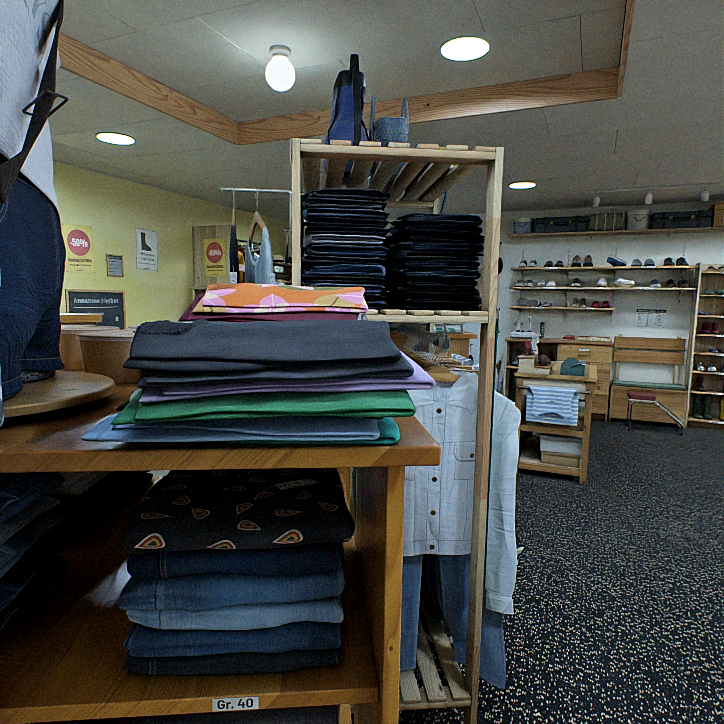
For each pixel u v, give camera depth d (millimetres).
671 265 5588
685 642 2084
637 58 2387
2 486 702
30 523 760
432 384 519
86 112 3202
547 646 2047
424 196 1983
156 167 4544
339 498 683
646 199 5026
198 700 572
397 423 598
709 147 3728
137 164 4449
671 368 5972
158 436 463
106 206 4818
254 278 2101
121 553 889
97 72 2726
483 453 1467
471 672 1562
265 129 3704
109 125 3441
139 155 4164
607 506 3462
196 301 820
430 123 3307
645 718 1699
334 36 2528
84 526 951
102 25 2456
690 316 5841
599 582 2521
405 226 1476
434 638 1829
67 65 2572
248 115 3646
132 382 848
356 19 2371
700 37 2190
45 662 623
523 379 3975
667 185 4947
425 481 1549
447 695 1583
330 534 604
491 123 3290
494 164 1374
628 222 5796
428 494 1554
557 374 3920
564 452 3969
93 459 479
